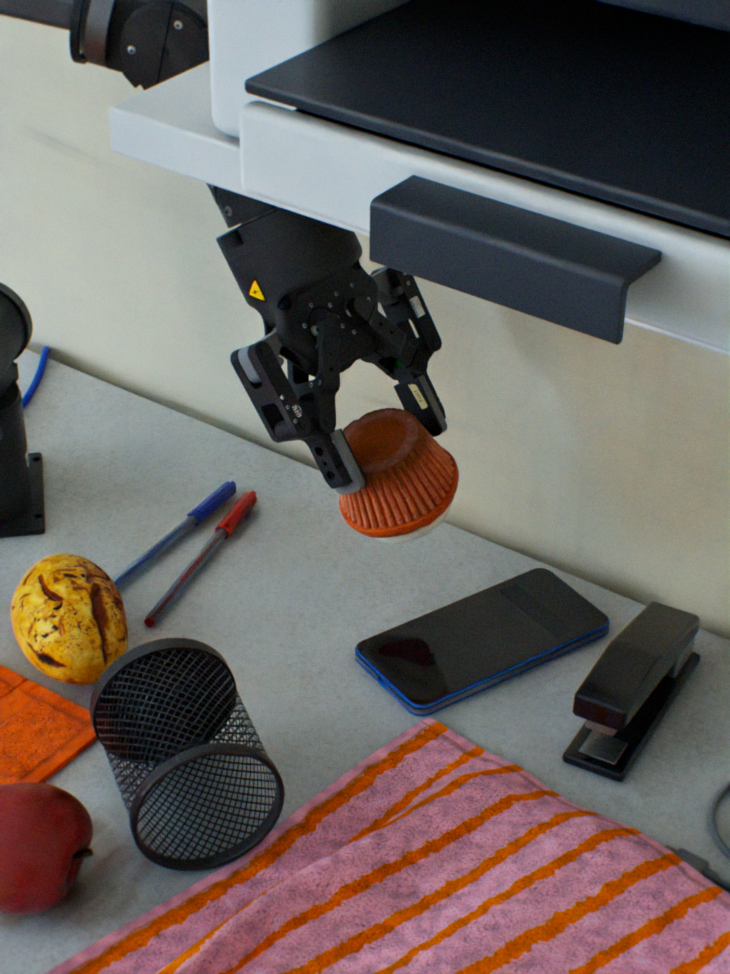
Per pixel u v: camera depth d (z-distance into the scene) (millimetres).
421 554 1216
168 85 833
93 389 1386
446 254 629
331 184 681
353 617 1160
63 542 1224
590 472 1171
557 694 1100
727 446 1098
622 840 952
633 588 1194
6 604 1169
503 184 637
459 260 627
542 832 964
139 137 809
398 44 722
